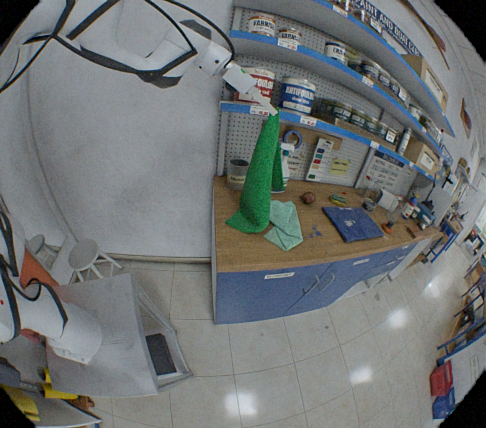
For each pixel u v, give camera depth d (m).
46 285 0.180
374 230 0.706
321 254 0.581
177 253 1.412
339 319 1.155
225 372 0.820
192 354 0.894
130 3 0.214
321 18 0.307
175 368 0.696
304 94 0.530
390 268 0.968
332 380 0.727
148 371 0.259
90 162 0.768
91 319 0.295
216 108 0.731
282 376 0.804
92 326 0.275
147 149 0.811
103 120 0.637
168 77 0.259
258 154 0.502
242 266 0.520
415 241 0.747
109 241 1.224
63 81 0.378
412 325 0.933
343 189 1.069
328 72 0.504
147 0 0.072
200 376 0.774
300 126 0.825
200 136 0.818
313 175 0.973
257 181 0.543
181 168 0.922
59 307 0.184
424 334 0.776
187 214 1.147
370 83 0.423
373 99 0.605
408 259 1.247
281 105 0.603
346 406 0.502
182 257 1.449
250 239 0.606
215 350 0.943
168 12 0.331
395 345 0.824
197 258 1.471
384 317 1.103
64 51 0.242
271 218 0.691
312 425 0.435
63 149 0.648
